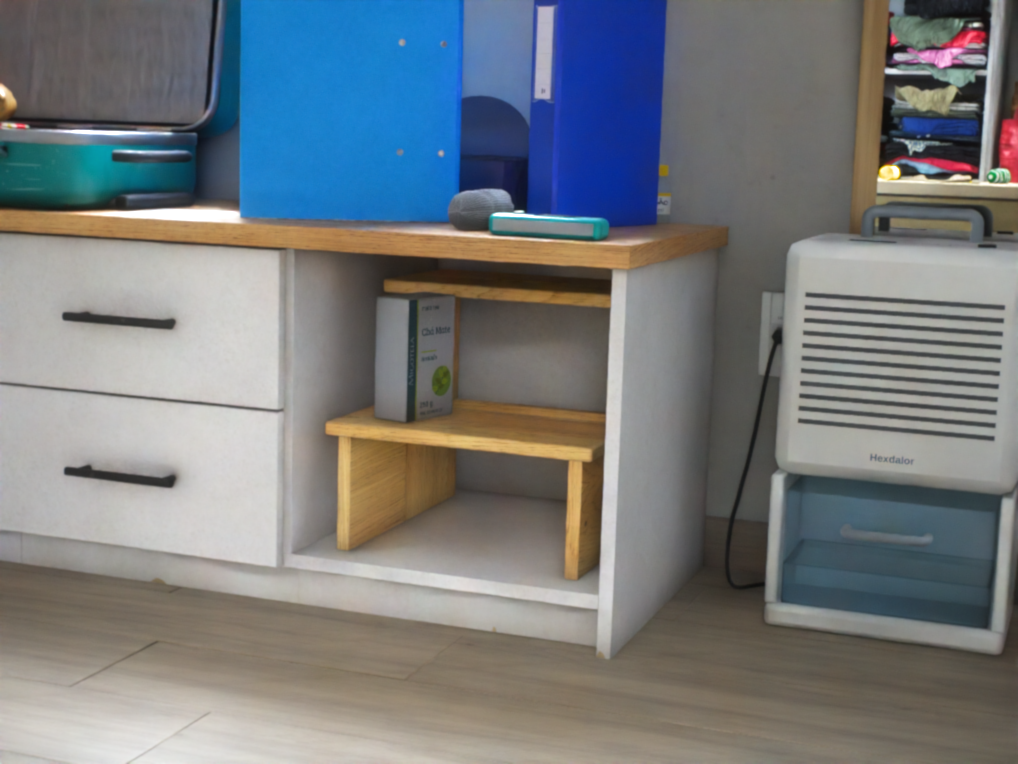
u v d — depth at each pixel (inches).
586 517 78.85
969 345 77.11
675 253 79.56
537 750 64.96
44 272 83.53
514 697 70.94
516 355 95.38
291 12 80.83
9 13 99.95
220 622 80.11
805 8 87.57
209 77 99.22
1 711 67.23
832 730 68.17
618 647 77.54
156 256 81.08
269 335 79.46
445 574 78.79
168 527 83.02
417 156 83.00
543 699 70.76
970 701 72.30
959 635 79.17
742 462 92.21
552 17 78.84
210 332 80.60
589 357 93.83
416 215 83.48
